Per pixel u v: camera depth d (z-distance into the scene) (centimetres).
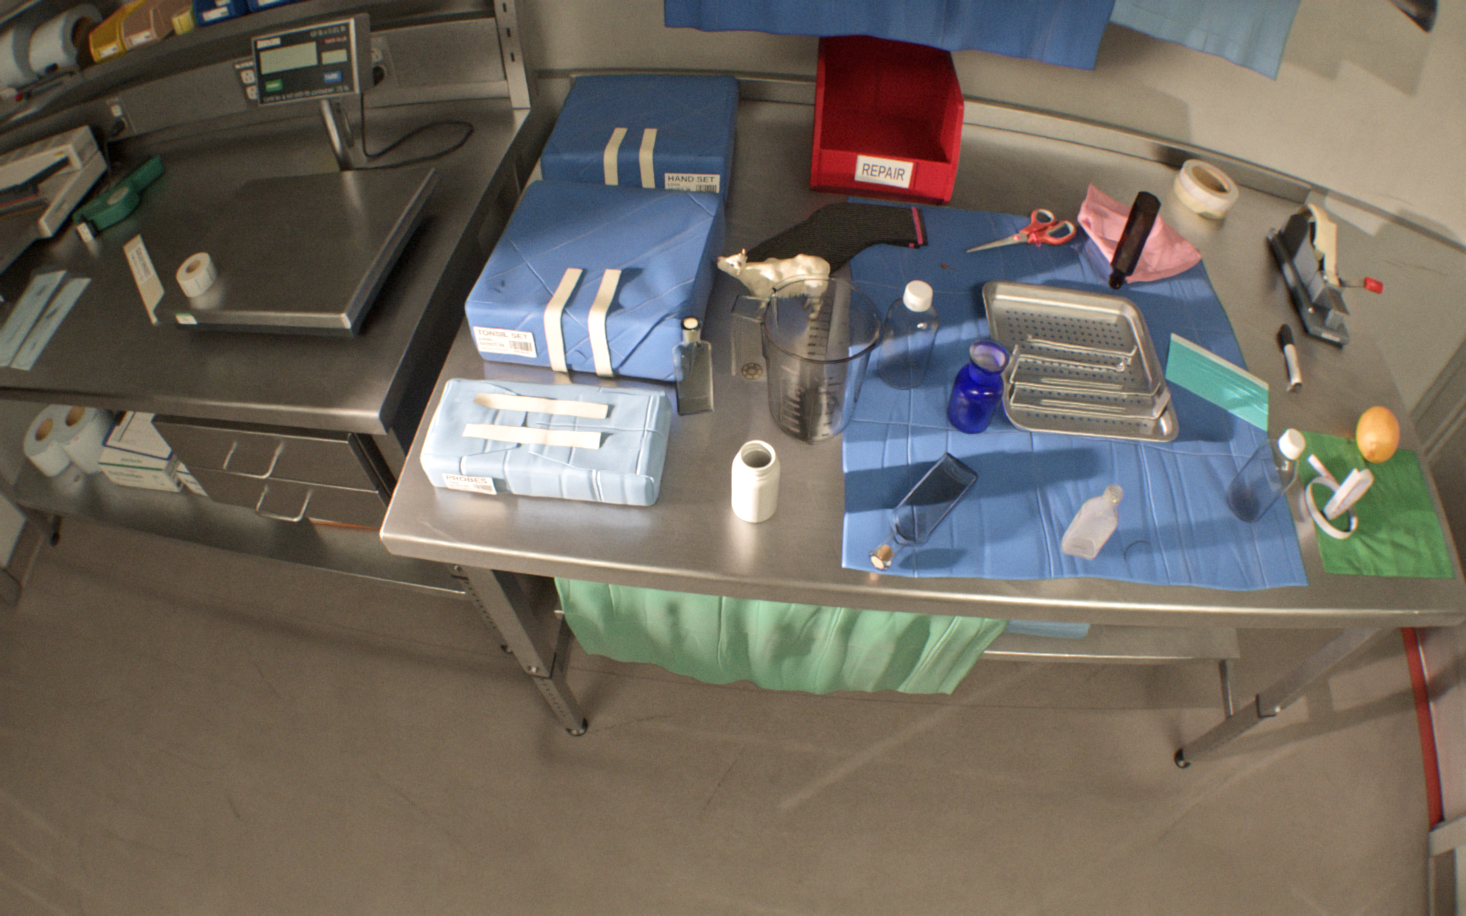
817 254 104.8
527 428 82.9
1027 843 142.9
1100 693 160.9
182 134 138.6
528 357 93.1
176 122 130.7
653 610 100.6
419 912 134.7
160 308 94.3
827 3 85.0
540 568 82.3
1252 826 138.7
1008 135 126.4
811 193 114.4
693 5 87.4
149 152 138.3
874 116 126.3
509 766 154.0
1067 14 79.5
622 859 143.6
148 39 102.5
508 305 87.6
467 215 112.9
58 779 139.6
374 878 138.0
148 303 105.3
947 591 78.0
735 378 93.7
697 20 89.4
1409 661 156.5
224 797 144.5
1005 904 135.9
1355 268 135.3
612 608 101.3
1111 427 89.5
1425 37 85.3
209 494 122.0
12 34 91.7
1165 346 97.8
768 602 95.6
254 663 164.1
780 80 126.6
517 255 92.6
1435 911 112.7
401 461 109.2
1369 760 142.7
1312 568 77.7
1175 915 129.8
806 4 85.6
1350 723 149.3
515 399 85.3
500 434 82.6
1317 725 150.5
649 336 86.9
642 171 106.1
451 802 148.9
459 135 126.7
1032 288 100.3
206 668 162.4
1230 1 78.7
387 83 125.6
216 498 122.8
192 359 98.0
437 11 122.4
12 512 167.0
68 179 124.8
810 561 80.2
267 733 154.5
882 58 117.7
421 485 85.4
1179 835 140.2
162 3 100.5
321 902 133.6
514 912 136.3
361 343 98.2
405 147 125.7
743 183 115.7
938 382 93.4
